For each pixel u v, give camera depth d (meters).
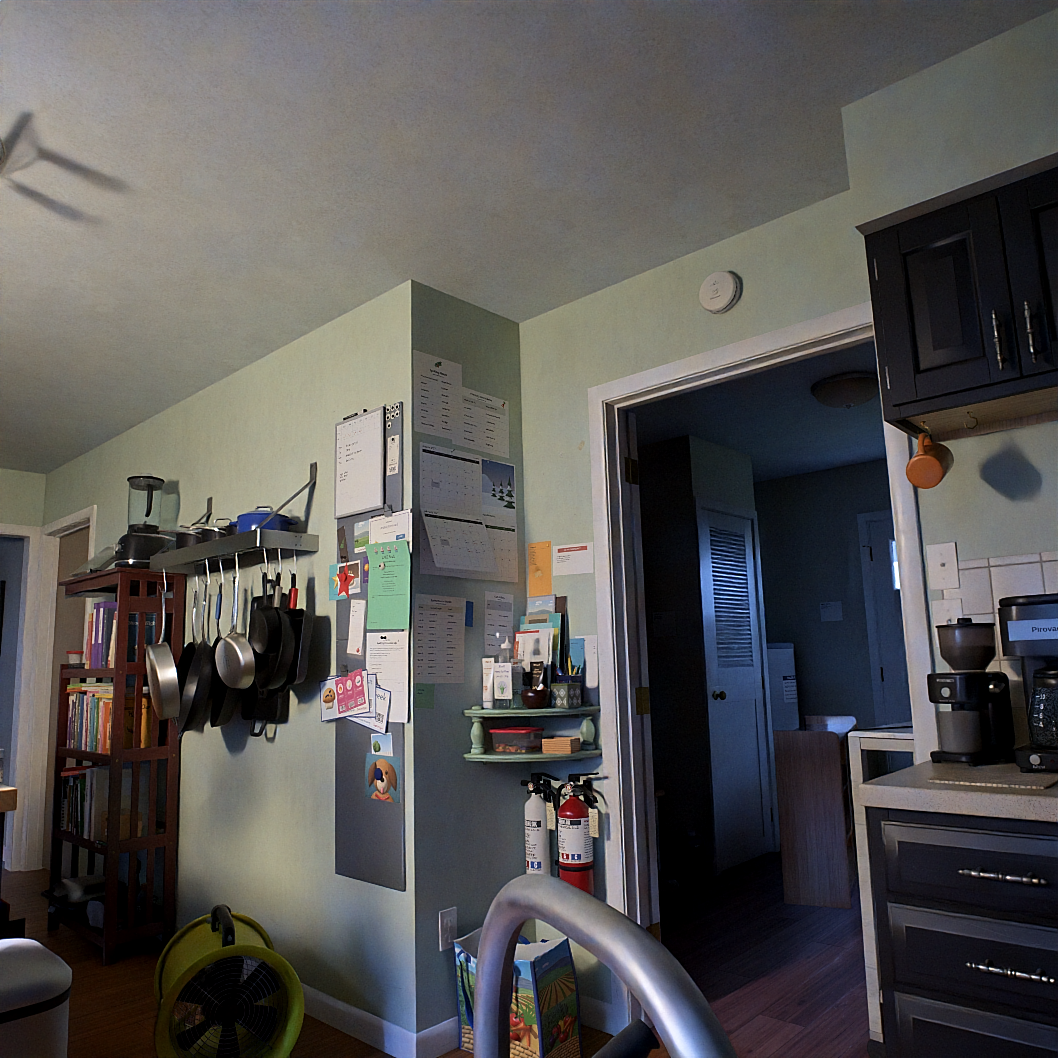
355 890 2.624
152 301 2.843
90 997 2.880
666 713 4.647
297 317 3.014
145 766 3.615
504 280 2.772
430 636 2.605
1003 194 1.696
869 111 1.880
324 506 2.962
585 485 2.824
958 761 1.676
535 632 2.814
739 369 2.515
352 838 2.642
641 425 4.524
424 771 2.518
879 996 2.271
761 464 5.507
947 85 1.763
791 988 2.821
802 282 2.344
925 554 2.044
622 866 2.558
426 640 2.591
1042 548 1.868
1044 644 1.529
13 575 5.501
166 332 3.107
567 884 0.573
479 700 2.726
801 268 2.351
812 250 2.332
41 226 2.337
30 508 5.130
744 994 2.785
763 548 5.966
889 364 1.828
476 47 1.711
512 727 2.738
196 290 2.773
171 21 1.609
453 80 1.808
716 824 4.389
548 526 2.922
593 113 1.932
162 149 2.012
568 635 2.810
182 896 3.420
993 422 1.955
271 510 3.005
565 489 2.885
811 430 4.710
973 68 1.728
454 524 2.711
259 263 2.603
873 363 3.648
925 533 2.049
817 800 3.814
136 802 3.376
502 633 2.665
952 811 1.374
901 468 2.089
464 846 2.596
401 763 2.511
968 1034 1.332
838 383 3.793
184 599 3.667
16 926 1.692
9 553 5.616
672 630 4.674
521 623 2.904
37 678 4.974
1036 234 1.647
